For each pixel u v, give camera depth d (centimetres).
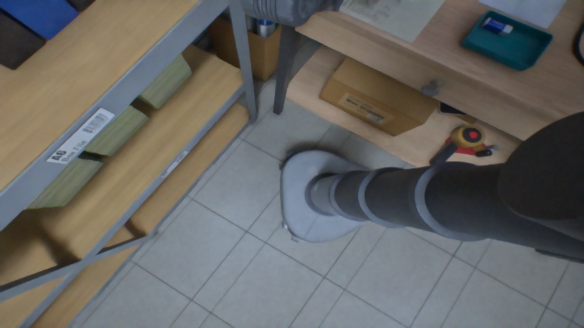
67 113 38.7
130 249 114.6
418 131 118.1
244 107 129.4
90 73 40.1
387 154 135.9
